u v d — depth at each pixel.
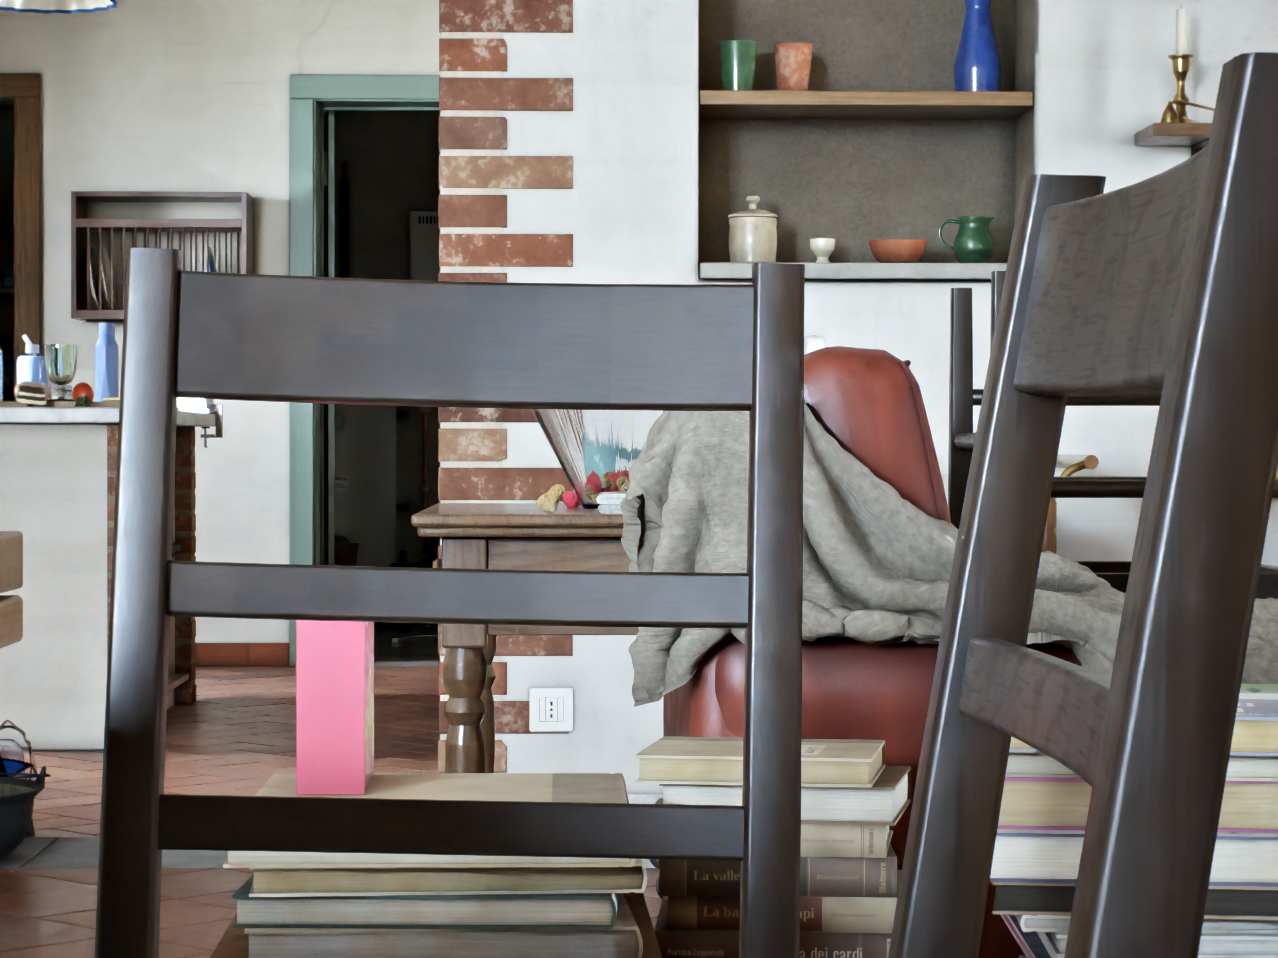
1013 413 1.200
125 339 1.781
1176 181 0.989
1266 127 0.827
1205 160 0.853
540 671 5.757
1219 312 0.828
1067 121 5.769
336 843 1.762
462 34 5.738
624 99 5.748
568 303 1.807
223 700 9.509
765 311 1.792
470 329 1.805
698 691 2.821
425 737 8.311
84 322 10.955
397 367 1.800
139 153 10.953
